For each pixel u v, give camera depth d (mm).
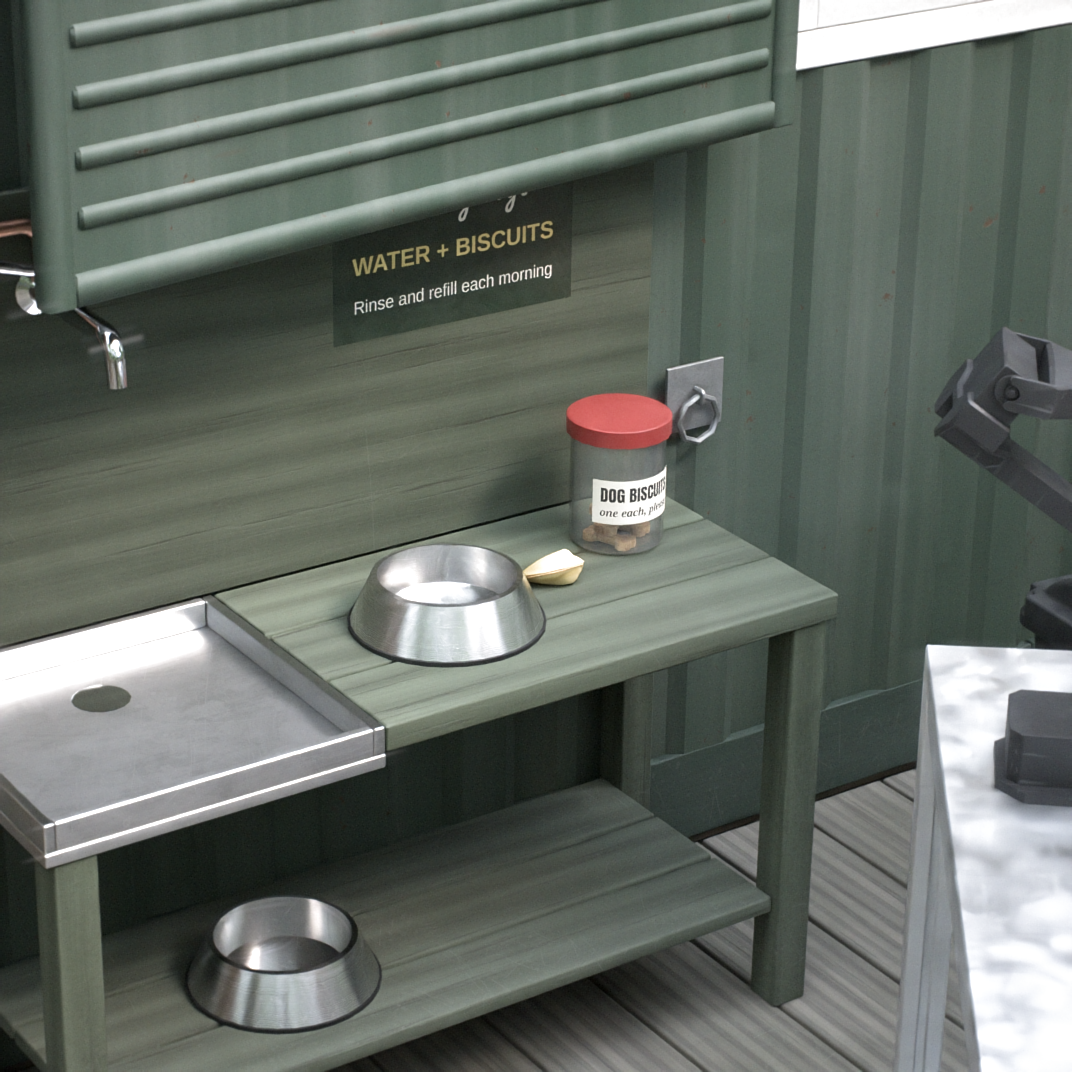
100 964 2750
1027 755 2374
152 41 2624
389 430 3162
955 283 3593
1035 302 3673
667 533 3264
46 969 2753
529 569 3134
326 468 3132
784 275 3437
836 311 3487
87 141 2610
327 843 3337
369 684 2919
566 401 3287
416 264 3107
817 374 3505
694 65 3099
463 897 3245
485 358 3202
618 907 3231
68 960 2727
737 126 3165
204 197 2711
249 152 2737
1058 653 2626
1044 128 3578
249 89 2714
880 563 3691
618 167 3062
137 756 2839
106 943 3148
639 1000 3317
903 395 3601
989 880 2266
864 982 3357
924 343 3588
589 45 2982
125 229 2668
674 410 3387
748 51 3151
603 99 3019
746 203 3350
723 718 3614
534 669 2955
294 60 2732
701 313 3369
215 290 2978
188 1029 3002
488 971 3110
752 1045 3239
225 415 3037
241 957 3115
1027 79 3535
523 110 2948
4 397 2884
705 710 3592
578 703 3469
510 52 2919
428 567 3095
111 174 2639
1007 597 3833
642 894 3257
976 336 3652
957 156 3512
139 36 2613
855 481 3619
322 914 3127
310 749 2797
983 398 2256
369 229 2857
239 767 2760
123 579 3035
